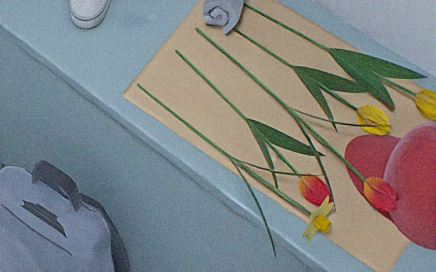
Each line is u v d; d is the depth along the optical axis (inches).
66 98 67.17
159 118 61.83
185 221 65.08
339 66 62.43
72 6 65.14
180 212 64.88
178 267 69.33
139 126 61.72
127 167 66.53
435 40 62.12
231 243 62.53
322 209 55.91
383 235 56.52
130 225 70.92
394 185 55.78
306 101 61.39
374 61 61.48
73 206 63.82
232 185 59.05
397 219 56.31
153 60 64.02
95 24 65.51
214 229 63.05
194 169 59.88
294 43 63.63
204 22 65.12
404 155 55.35
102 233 63.44
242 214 58.81
